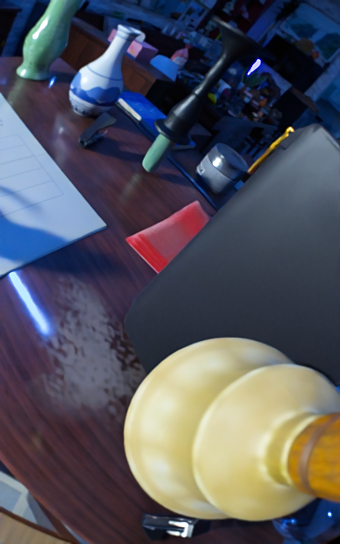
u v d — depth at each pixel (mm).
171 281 212
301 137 127
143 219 370
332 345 126
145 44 891
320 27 2756
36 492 143
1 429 161
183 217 391
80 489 161
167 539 157
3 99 363
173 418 81
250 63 3335
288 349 146
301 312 139
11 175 295
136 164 434
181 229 384
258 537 183
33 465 157
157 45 2411
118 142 446
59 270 268
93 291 275
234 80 2537
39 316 232
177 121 357
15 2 1242
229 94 2139
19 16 1392
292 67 3320
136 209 374
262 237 152
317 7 2591
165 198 421
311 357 136
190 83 1963
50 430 181
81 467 174
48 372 209
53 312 241
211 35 3044
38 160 330
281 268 146
